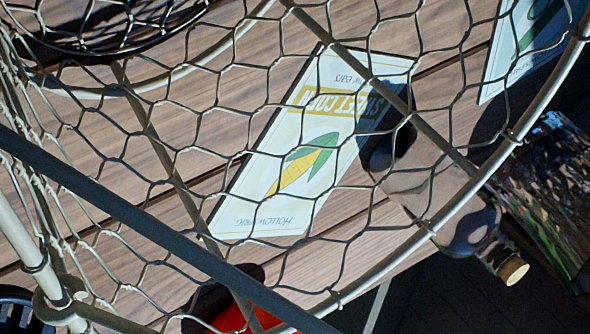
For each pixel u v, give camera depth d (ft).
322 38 1.352
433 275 10.051
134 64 1.350
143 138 1.471
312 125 1.715
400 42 1.717
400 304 10.593
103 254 1.615
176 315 1.191
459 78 1.936
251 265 1.947
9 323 1.588
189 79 1.442
